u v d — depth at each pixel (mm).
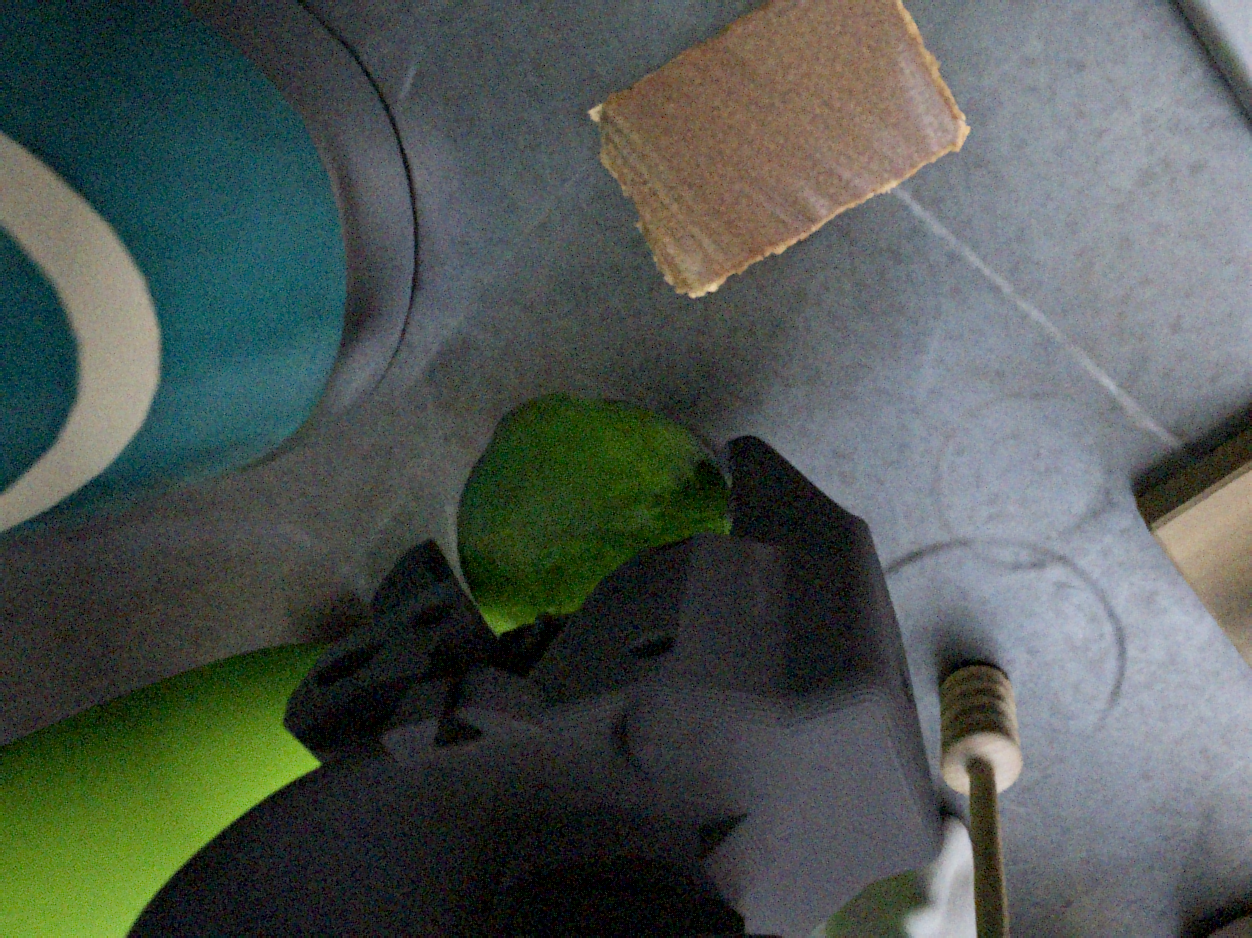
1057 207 172
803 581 97
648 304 172
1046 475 192
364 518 182
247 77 127
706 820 80
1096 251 176
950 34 159
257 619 188
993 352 181
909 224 170
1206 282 180
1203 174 172
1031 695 212
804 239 155
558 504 134
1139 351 184
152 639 187
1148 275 178
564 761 73
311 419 150
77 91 110
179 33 123
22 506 115
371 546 184
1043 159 168
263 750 153
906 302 176
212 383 120
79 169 106
